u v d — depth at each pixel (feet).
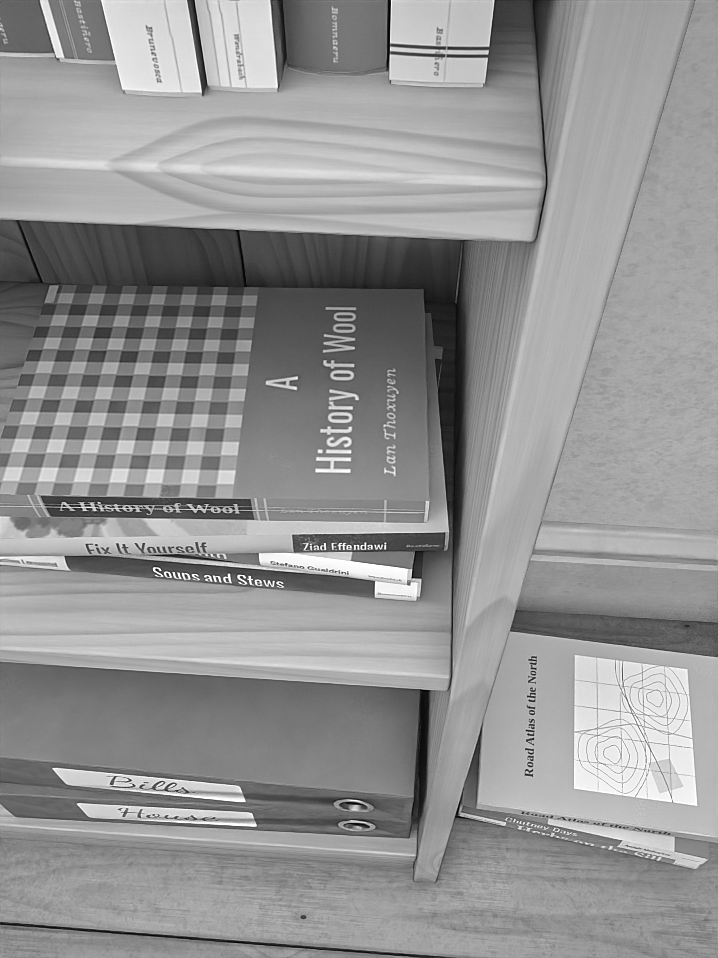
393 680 1.591
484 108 0.796
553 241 0.766
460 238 0.789
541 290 0.812
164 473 1.504
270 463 1.515
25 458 1.523
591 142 0.688
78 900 2.839
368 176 0.744
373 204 0.764
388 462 1.516
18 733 2.347
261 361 1.650
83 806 2.557
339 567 1.563
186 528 1.521
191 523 1.527
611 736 2.741
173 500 1.483
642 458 2.712
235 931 2.787
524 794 2.641
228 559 1.600
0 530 1.520
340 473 1.503
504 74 0.827
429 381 1.710
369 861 2.843
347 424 1.563
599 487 2.849
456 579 1.595
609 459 2.728
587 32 0.620
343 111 0.794
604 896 2.842
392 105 0.799
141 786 2.409
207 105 0.800
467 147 0.763
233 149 0.762
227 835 2.668
